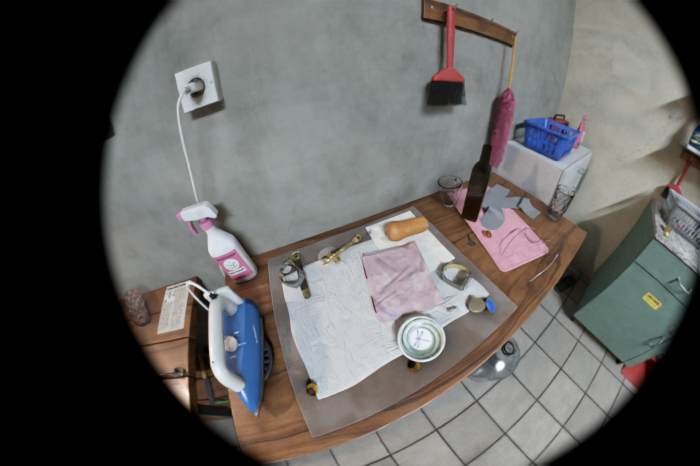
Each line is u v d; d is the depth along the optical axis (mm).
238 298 305
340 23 332
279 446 135
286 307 379
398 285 444
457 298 421
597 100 828
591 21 621
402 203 737
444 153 716
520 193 800
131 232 225
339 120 461
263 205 456
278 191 464
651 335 378
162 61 160
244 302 317
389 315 385
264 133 376
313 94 394
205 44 205
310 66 356
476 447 426
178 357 197
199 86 214
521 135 960
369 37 381
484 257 530
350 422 200
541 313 991
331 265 492
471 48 528
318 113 424
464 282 423
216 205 376
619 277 594
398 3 358
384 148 574
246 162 381
